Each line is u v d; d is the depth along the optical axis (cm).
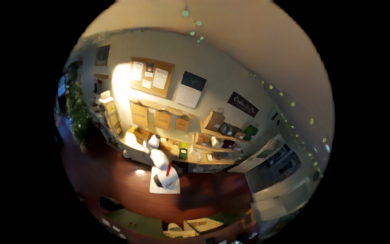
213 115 76.4
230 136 94.4
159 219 41.1
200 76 68.1
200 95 80.6
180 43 46.9
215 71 64.9
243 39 22.4
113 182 55.3
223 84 73.0
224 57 55.5
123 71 53.2
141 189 81.5
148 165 131.5
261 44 16.9
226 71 64.3
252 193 124.4
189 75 66.4
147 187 91.2
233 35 23.4
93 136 73.2
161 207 68.1
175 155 103.3
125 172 89.4
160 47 47.0
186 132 114.8
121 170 86.7
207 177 161.1
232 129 86.1
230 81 70.7
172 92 77.0
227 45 37.7
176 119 99.2
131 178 87.8
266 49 17.5
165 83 68.6
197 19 18.6
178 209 75.3
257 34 12.3
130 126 102.9
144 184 93.2
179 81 70.3
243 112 95.8
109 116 56.4
